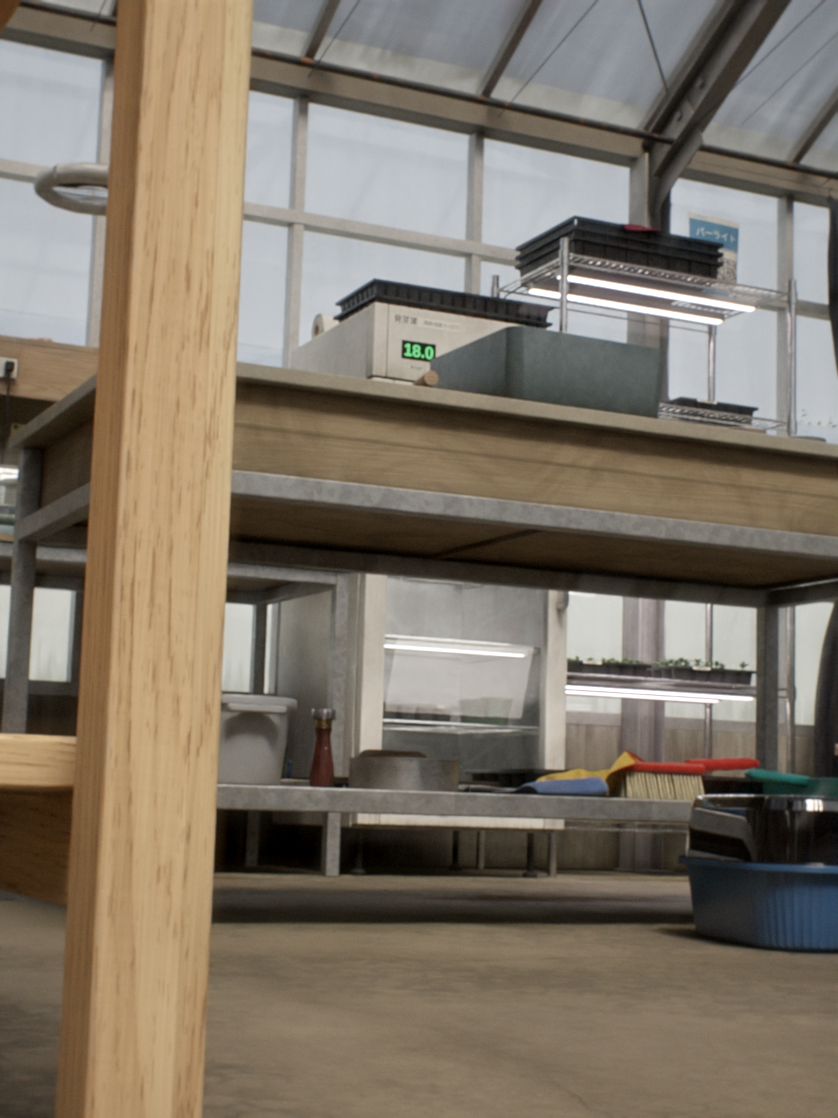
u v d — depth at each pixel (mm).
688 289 5656
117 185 733
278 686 5183
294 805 2602
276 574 4568
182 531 700
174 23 722
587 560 3508
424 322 4844
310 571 4608
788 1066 1317
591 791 2868
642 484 2922
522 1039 1424
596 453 2892
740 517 2997
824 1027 1572
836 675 5851
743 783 3392
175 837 685
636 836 5645
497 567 3559
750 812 2504
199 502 704
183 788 688
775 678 3809
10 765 738
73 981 689
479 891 3959
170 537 697
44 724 5002
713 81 5643
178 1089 675
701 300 5572
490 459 2809
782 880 2449
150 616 690
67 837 773
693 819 2703
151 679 688
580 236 5309
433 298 4963
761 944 2475
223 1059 1262
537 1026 1514
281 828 5260
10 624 3156
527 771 3220
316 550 3400
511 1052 1346
